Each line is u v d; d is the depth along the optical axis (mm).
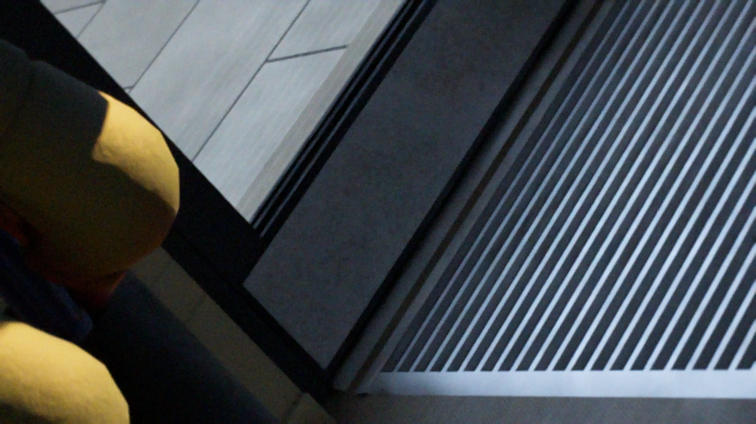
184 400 2228
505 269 2658
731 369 2237
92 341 2163
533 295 2573
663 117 2677
